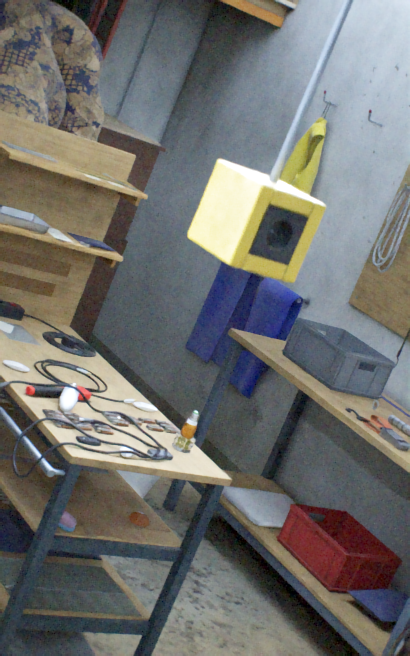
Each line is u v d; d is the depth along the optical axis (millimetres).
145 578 4597
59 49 4915
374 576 4680
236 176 1536
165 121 6857
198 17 6706
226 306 5906
